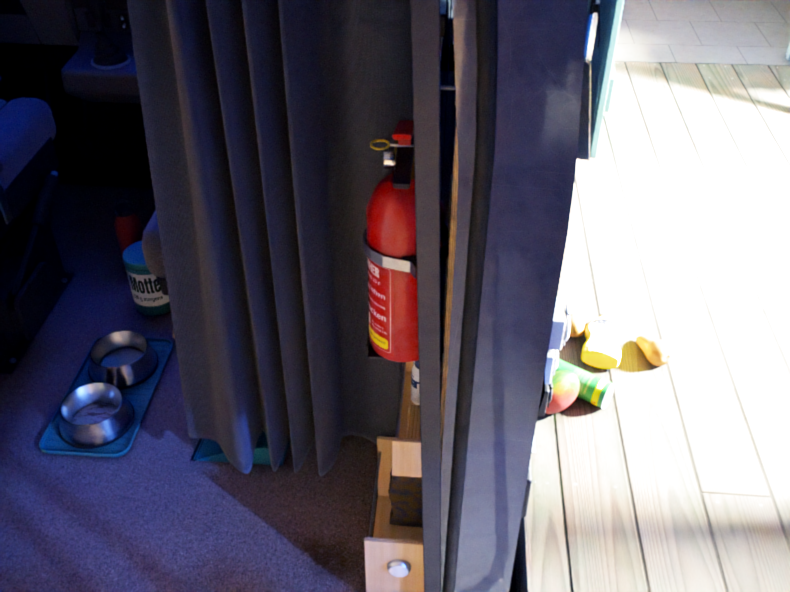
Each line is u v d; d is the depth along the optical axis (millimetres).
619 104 3308
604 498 1809
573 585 1646
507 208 1000
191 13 1162
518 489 1327
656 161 2955
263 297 1471
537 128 931
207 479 1849
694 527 1752
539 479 1849
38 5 2361
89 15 2273
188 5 1148
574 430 1962
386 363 1564
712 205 2729
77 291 2373
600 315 2225
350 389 1686
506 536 1407
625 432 1958
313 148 1281
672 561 1688
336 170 1366
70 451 1909
